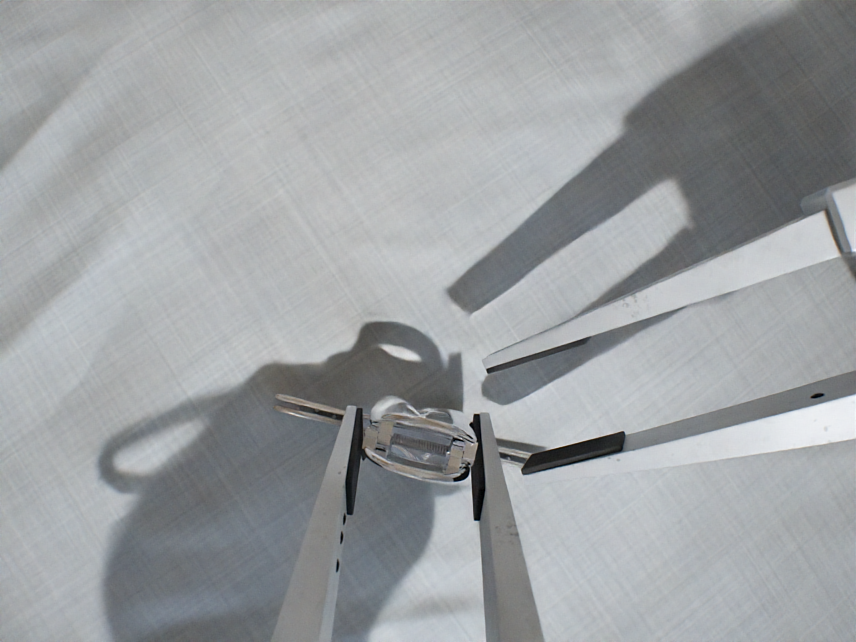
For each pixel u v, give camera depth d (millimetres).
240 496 226
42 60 239
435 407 234
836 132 260
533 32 255
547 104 251
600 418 238
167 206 236
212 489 225
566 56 255
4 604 215
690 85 257
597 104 253
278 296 235
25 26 240
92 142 237
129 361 228
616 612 230
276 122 243
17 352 226
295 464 228
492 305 240
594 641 228
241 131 241
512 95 251
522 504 233
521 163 248
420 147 246
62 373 226
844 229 139
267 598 222
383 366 235
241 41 246
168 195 236
